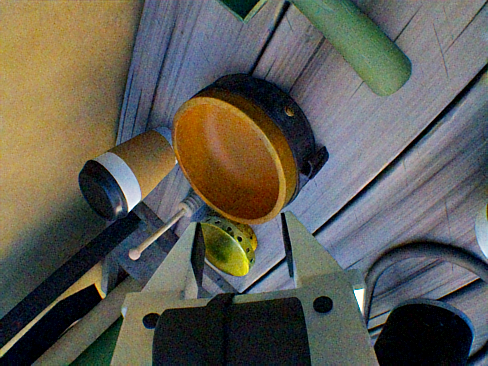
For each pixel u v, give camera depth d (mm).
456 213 254
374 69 204
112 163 345
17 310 398
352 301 110
